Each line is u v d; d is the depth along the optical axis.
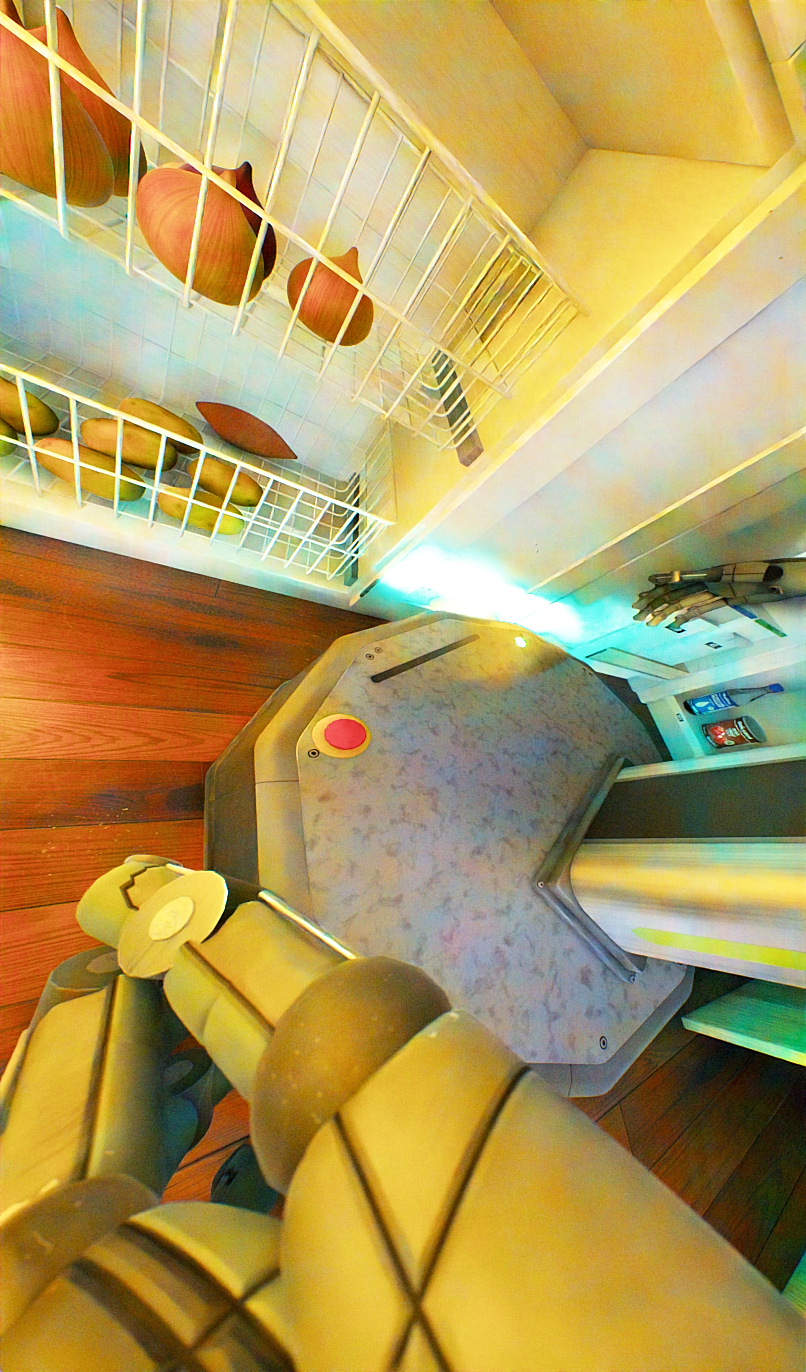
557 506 0.445
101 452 0.456
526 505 0.440
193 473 0.494
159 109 0.357
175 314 0.497
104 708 0.438
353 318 0.345
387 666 0.380
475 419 0.427
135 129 0.197
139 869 0.087
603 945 0.332
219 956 0.062
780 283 0.260
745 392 0.335
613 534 0.499
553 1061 0.264
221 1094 0.102
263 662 0.580
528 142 0.398
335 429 0.671
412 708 0.368
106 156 0.231
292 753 0.282
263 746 0.278
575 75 0.311
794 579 0.465
